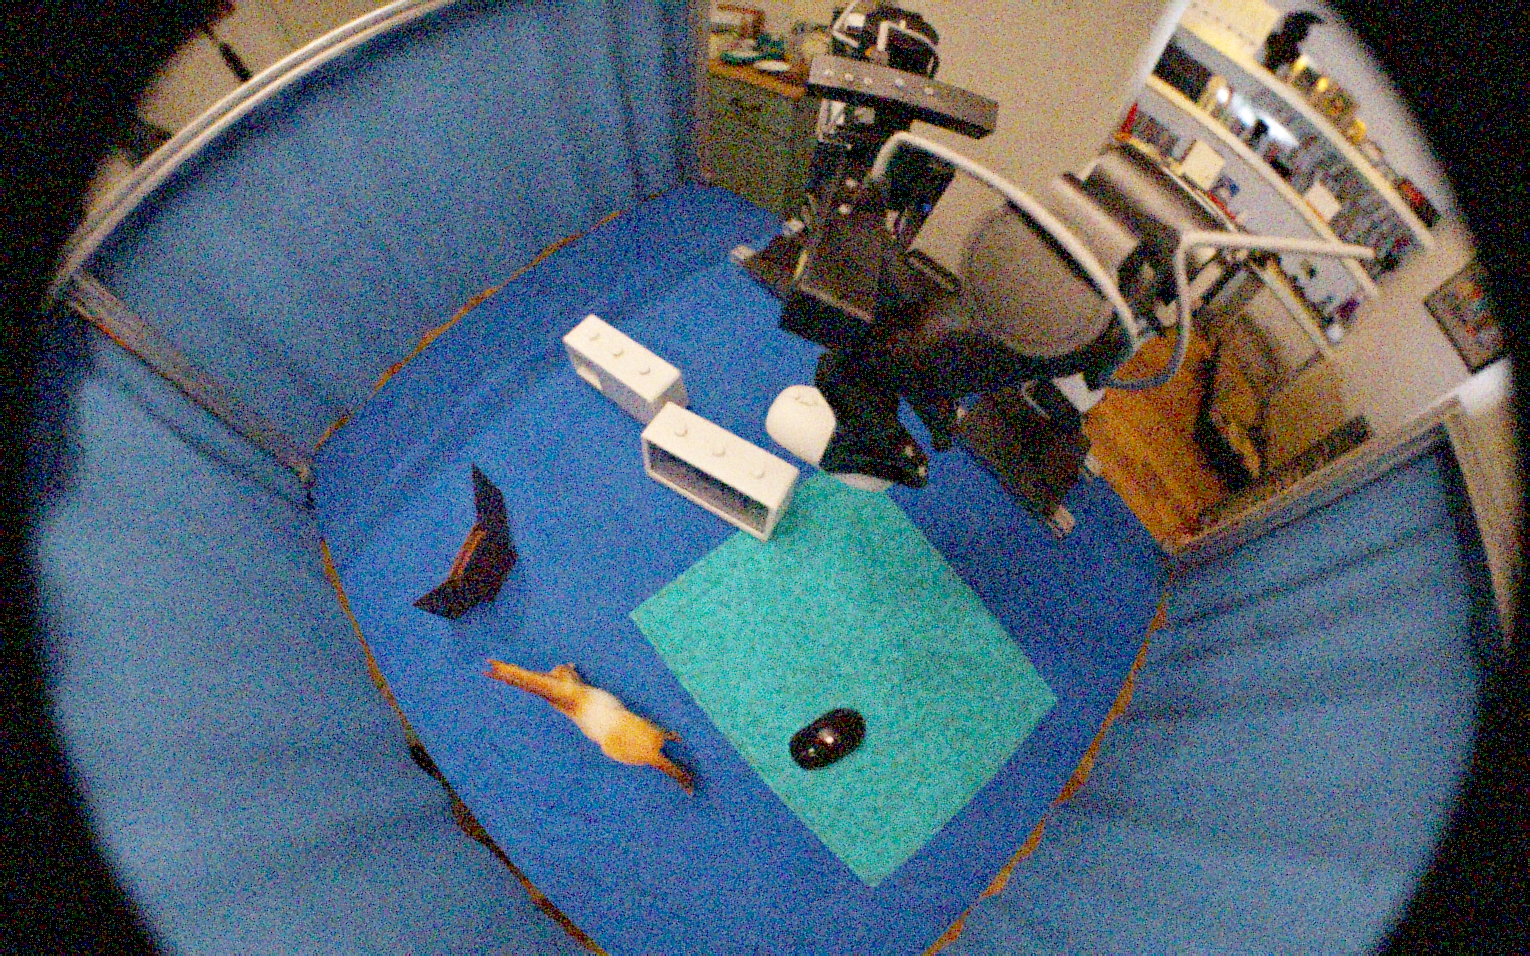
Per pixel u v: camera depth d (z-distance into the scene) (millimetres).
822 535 608
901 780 504
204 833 106
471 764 466
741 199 861
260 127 201
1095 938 258
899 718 532
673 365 689
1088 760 1182
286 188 284
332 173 332
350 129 305
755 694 533
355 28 192
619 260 771
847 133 254
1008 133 938
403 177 435
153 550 176
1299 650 269
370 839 268
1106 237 106
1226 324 1866
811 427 327
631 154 722
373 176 387
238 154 198
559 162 630
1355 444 675
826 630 566
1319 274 1301
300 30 493
